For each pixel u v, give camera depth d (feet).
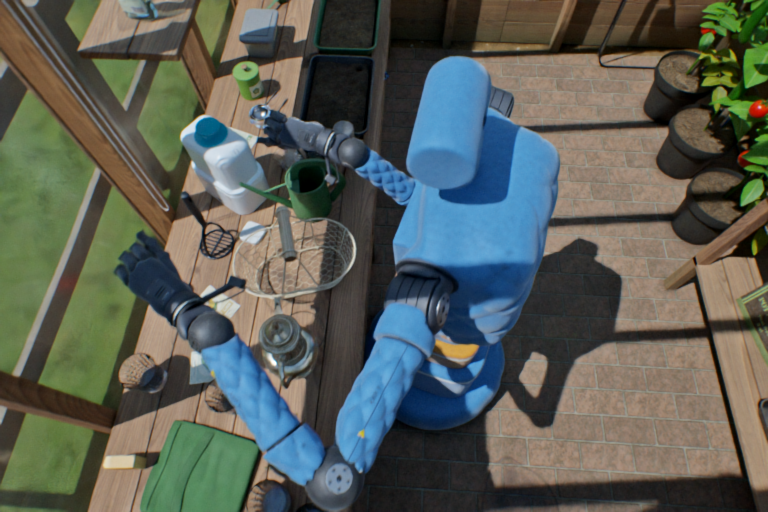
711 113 7.726
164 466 3.742
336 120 5.195
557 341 6.909
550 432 6.359
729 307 6.223
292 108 5.459
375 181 4.026
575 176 8.189
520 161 3.052
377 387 2.573
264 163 5.117
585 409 6.485
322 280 4.498
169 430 3.893
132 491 3.721
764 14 5.898
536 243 2.914
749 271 6.447
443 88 2.566
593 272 7.386
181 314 2.571
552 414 6.460
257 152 5.183
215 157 4.170
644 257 7.502
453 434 6.363
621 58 9.447
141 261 2.684
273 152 5.181
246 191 4.564
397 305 2.783
